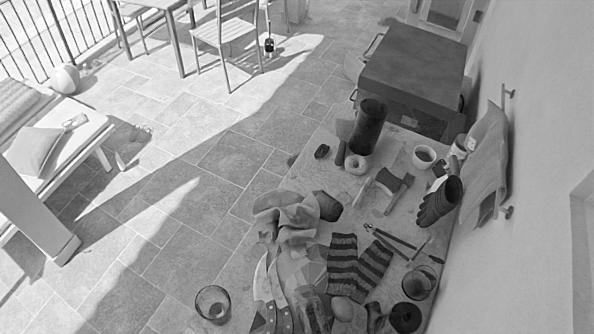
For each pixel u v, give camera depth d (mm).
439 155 1239
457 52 1558
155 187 2216
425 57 1503
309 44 3370
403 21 3821
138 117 2651
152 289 1770
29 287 1699
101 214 2065
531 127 645
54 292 1701
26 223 1487
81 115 2118
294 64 3130
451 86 1366
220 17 2299
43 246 1639
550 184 470
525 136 669
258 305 881
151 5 2415
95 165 2325
